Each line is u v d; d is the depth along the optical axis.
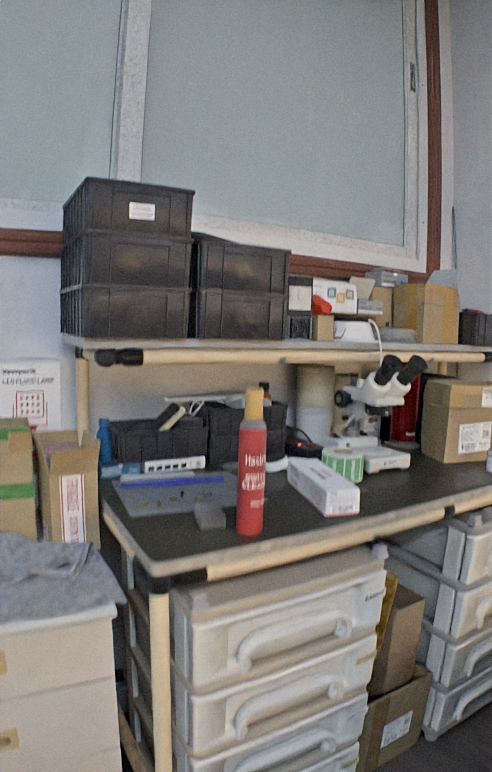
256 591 0.790
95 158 1.118
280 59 1.282
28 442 0.849
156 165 1.159
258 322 0.990
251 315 0.980
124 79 1.080
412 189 1.564
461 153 1.593
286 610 0.826
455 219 1.643
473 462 1.182
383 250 1.528
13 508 0.849
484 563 1.081
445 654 1.124
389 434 1.485
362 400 1.119
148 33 1.093
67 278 0.966
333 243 1.429
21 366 0.927
